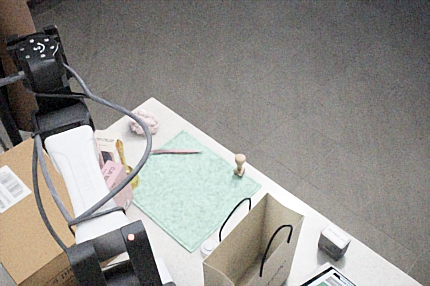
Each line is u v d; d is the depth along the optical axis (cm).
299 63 288.9
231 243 85.5
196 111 262.4
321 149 244.0
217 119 258.3
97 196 59.3
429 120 257.2
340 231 100.0
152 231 107.3
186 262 102.2
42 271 86.9
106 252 58.6
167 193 113.6
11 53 76.6
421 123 255.7
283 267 91.2
